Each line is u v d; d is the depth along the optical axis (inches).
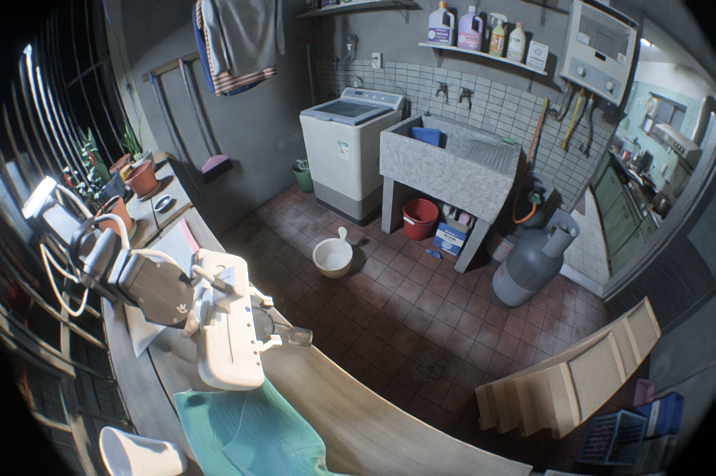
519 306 50.44
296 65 62.25
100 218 4.85
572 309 46.85
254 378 7.62
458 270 59.22
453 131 52.25
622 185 57.23
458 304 52.64
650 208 35.90
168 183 26.75
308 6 45.72
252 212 77.48
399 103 55.23
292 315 50.94
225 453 6.29
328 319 50.62
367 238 68.58
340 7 40.86
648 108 41.99
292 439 7.59
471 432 30.09
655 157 41.28
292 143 79.73
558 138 37.89
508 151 43.91
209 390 9.38
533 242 38.22
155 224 20.09
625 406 18.24
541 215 44.39
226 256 11.35
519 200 46.77
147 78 26.84
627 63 12.89
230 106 52.19
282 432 7.91
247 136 62.50
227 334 8.32
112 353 8.40
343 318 50.88
